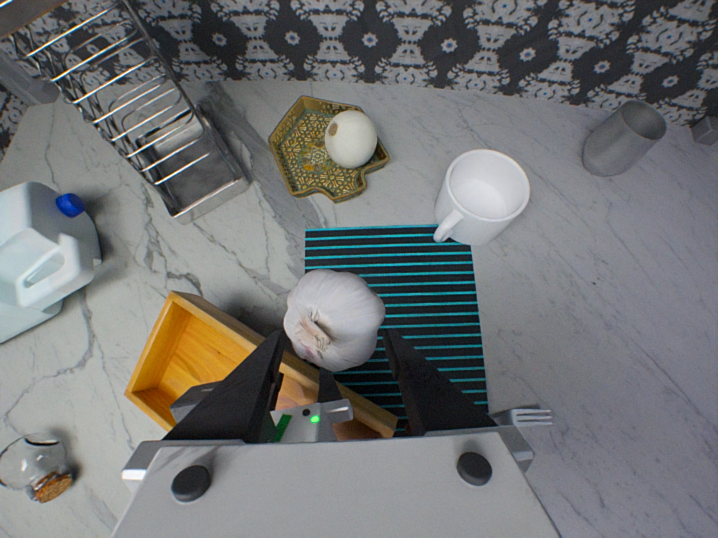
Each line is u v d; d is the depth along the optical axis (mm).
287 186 449
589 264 438
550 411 397
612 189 464
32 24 411
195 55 482
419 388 103
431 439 57
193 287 448
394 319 428
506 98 506
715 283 426
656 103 460
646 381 400
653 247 441
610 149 408
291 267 450
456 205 381
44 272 388
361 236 455
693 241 442
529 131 490
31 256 365
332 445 55
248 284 446
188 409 142
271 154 493
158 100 530
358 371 414
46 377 426
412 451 54
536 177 471
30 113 543
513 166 395
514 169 397
